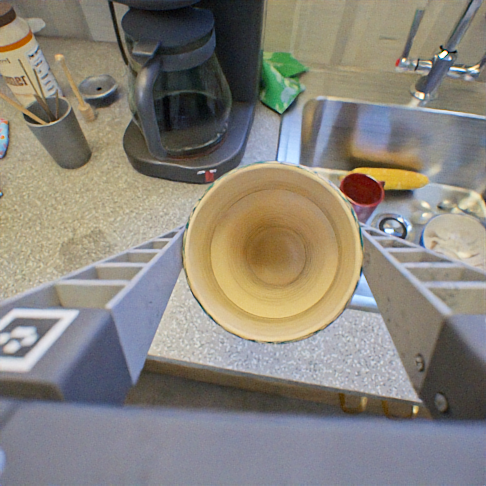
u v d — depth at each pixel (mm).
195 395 1120
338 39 583
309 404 1111
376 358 329
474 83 596
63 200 430
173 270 123
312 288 165
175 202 432
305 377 318
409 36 490
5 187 441
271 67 507
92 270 102
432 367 71
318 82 581
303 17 560
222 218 168
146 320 95
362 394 327
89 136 498
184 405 1102
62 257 385
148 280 97
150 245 126
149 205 428
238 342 336
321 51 602
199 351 330
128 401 1105
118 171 460
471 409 57
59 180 449
